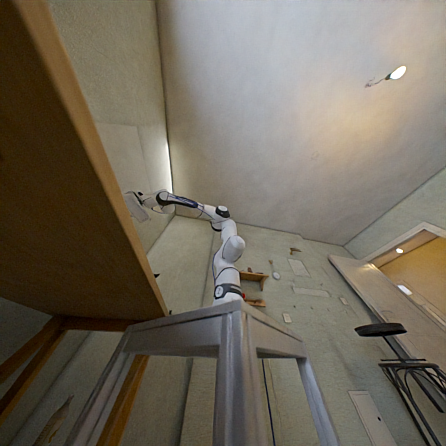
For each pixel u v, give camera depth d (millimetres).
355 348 1162
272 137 1521
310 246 2551
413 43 1073
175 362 896
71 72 113
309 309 1360
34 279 348
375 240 2327
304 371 359
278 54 1115
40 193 172
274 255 1928
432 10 973
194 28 1032
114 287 381
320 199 2083
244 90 1263
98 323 620
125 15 749
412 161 1689
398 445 782
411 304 1744
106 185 168
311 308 1375
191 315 225
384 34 1045
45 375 674
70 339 775
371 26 1021
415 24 1013
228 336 165
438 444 599
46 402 676
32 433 609
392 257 3173
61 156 141
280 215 2310
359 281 1851
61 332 595
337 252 2615
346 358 1082
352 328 1306
